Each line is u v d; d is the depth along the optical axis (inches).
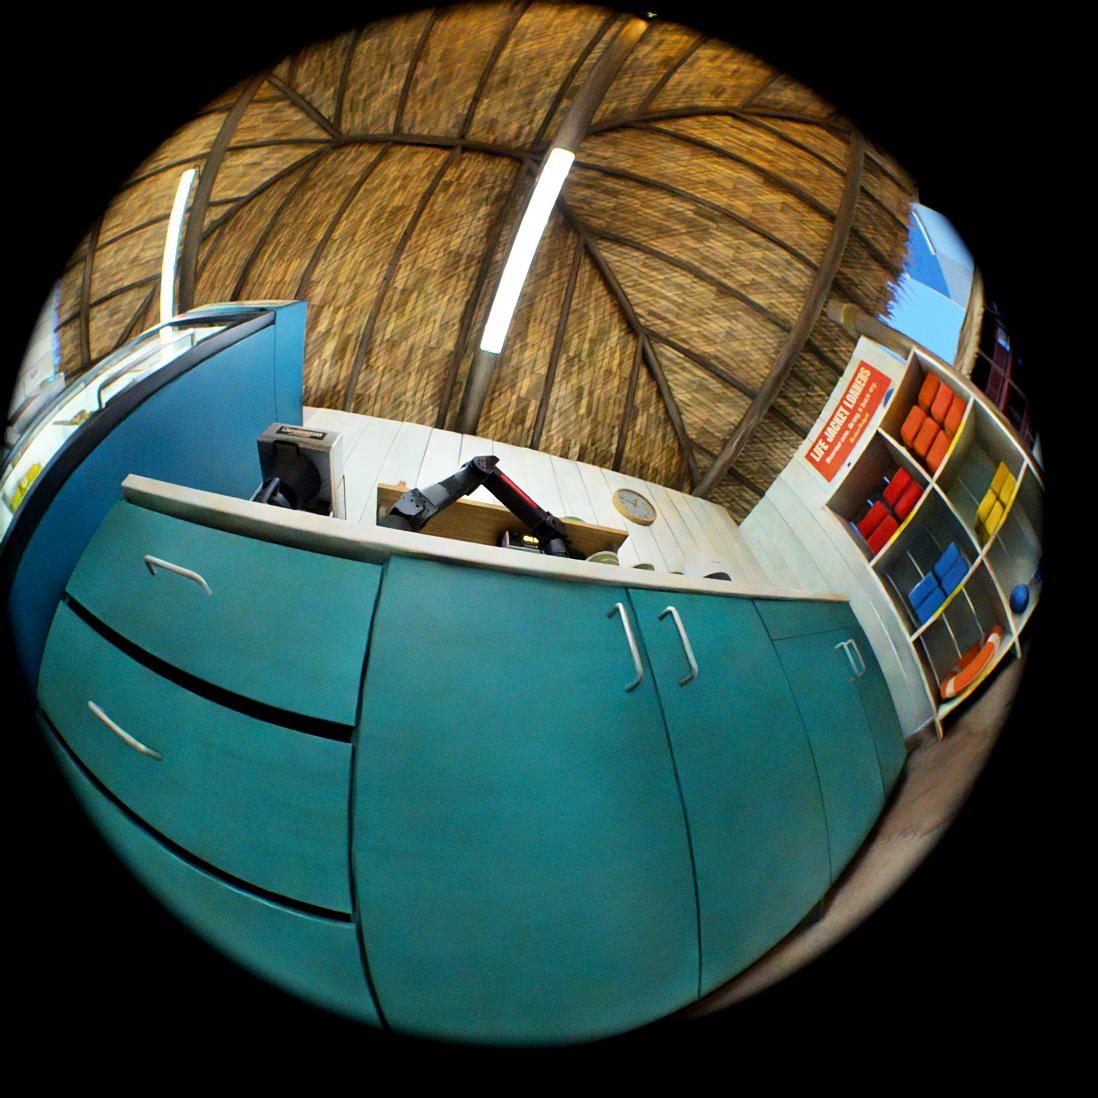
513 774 10.94
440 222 76.34
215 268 56.54
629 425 106.03
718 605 22.86
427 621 15.04
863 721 16.84
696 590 22.94
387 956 3.01
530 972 3.48
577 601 18.96
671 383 103.68
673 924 5.40
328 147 49.22
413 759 10.24
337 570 15.25
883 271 34.20
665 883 7.48
